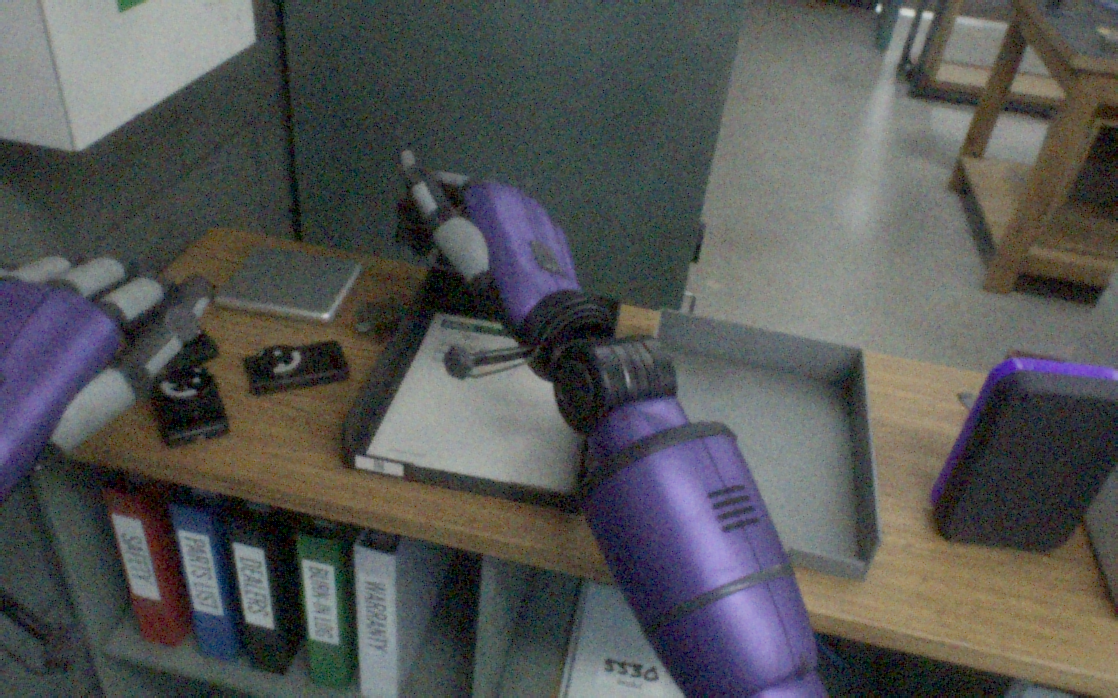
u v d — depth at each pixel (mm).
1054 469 863
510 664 1251
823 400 1101
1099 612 874
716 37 1261
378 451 959
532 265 862
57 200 998
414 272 1264
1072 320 3094
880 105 4664
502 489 933
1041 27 2998
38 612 1112
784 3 6132
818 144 4169
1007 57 3548
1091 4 3174
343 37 1379
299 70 1426
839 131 4322
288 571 1140
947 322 3015
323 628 1123
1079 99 2779
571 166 1419
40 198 971
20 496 1036
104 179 1071
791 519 934
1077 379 828
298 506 923
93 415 655
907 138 4325
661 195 1414
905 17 6108
